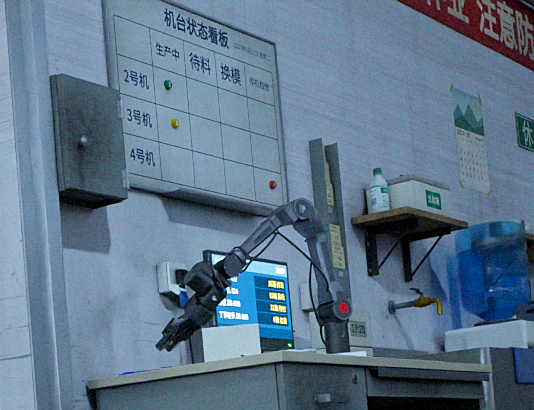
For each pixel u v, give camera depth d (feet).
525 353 15.165
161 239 12.545
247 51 14.018
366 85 16.147
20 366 11.035
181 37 13.085
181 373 10.796
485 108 18.948
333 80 15.508
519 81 20.082
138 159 12.328
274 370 10.291
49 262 10.832
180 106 12.948
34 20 10.995
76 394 11.360
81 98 11.197
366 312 13.884
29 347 10.971
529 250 18.719
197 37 13.306
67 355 10.883
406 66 17.074
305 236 11.692
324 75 15.352
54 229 10.919
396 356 15.934
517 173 19.632
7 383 11.129
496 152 19.093
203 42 13.381
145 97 12.514
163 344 11.293
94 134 11.284
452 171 17.840
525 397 15.101
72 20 11.844
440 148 17.619
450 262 17.490
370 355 13.852
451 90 18.078
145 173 12.390
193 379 10.780
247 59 14.001
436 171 17.447
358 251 15.548
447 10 18.235
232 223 13.522
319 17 15.404
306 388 10.495
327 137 15.254
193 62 13.204
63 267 10.958
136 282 12.176
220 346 11.204
